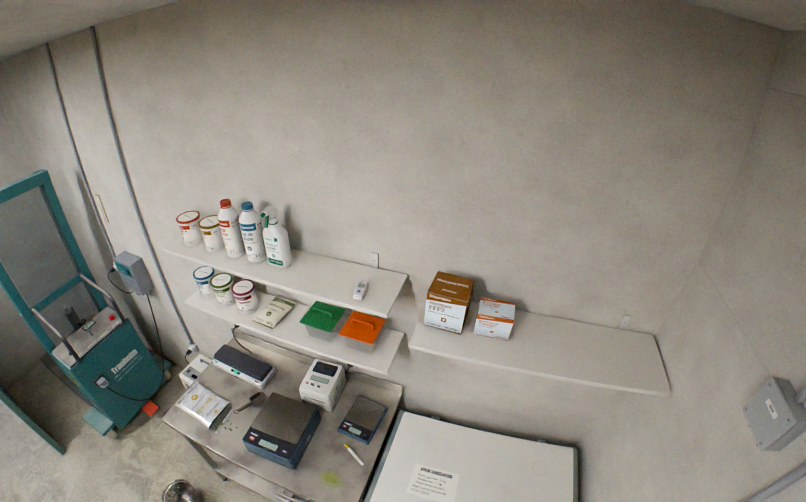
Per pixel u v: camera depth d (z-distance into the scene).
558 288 1.169
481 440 1.515
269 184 1.329
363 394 1.714
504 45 0.850
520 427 1.636
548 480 1.317
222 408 1.522
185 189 1.507
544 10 0.772
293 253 1.407
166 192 1.567
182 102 1.260
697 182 0.843
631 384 0.935
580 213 1.015
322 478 1.308
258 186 1.352
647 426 0.997
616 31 0.738
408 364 1.615
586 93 0.843
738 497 0.499
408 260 1.305
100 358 1.812
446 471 1.379
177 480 1.707
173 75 1.207
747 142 0.734
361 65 0.994
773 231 0.614
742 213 0.745
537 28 0.801
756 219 0.683
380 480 1.336
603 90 0.824
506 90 0.910
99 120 1.488
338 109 1.089
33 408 2.009
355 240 1.334
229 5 0.998
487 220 1.128
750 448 0.522
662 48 0.715
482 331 1.125
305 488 1.261
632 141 0.861
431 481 1.338
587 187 0.969
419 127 1.042
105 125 1.490
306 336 1.433
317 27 0.967
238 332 1.940
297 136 1.184
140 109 1.354
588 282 1.120
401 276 1.307
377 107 1.049
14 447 1.691
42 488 1.524
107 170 1.667
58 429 1.927
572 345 1.090
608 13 0.722
